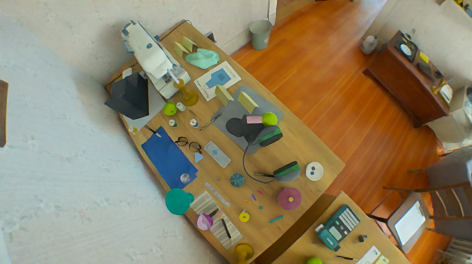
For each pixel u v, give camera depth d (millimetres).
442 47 1093
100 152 516
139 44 624
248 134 775
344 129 1560
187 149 781
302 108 1623
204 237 717
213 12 1208
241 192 726
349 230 612
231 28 1508
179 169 752
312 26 1941
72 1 445
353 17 2026
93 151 479
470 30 744
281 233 671
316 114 1605
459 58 983
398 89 1465
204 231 674
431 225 1211
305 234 653
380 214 1310
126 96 642
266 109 830
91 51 708
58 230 186
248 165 760
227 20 1388
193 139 795
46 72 403
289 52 1814
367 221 655
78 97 571
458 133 1114
